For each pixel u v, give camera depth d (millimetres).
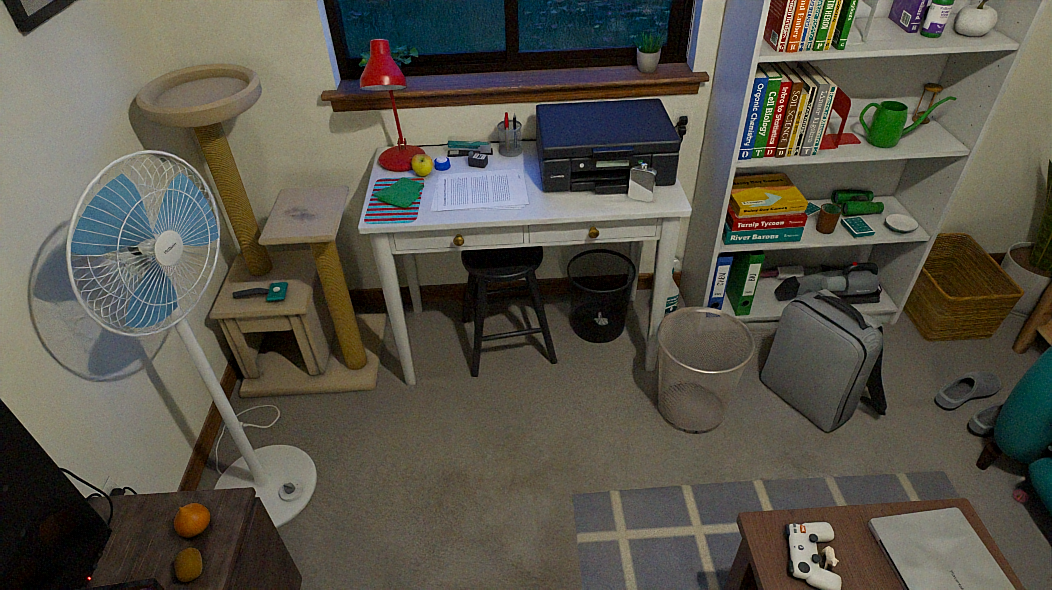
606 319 2487
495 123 2292
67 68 1629
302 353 2364
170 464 2004
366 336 2600
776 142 2083
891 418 2265
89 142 1699
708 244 2374
